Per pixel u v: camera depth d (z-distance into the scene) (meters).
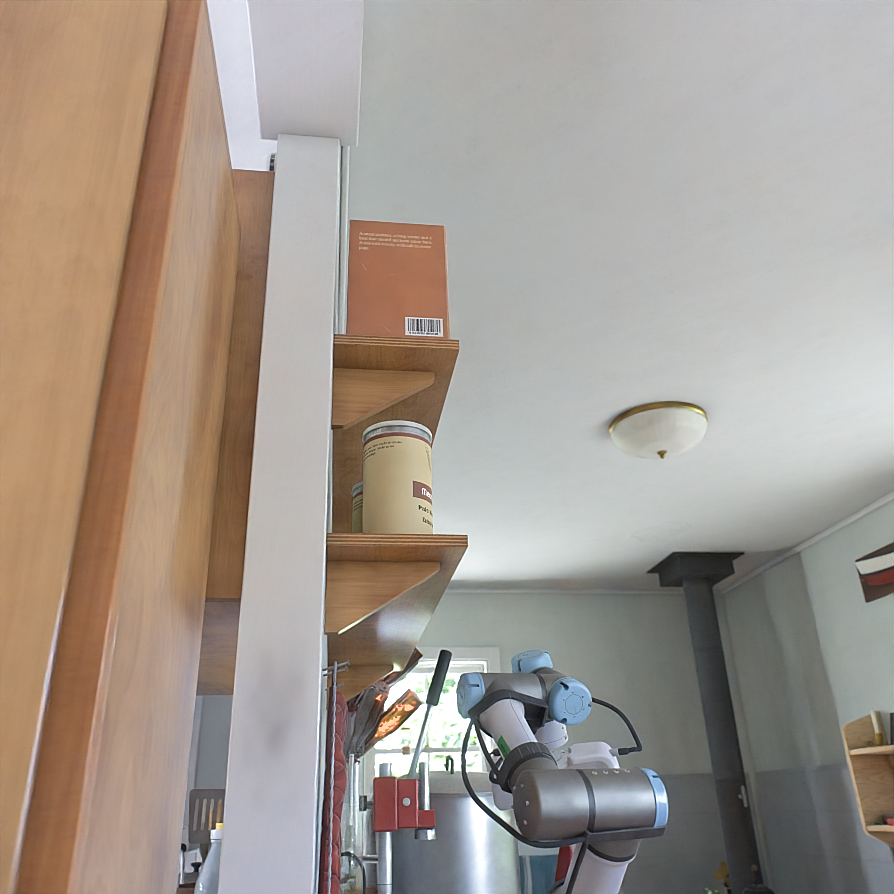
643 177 1.656
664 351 2.299
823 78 1.441
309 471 1.049
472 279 1.959
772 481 3.268
